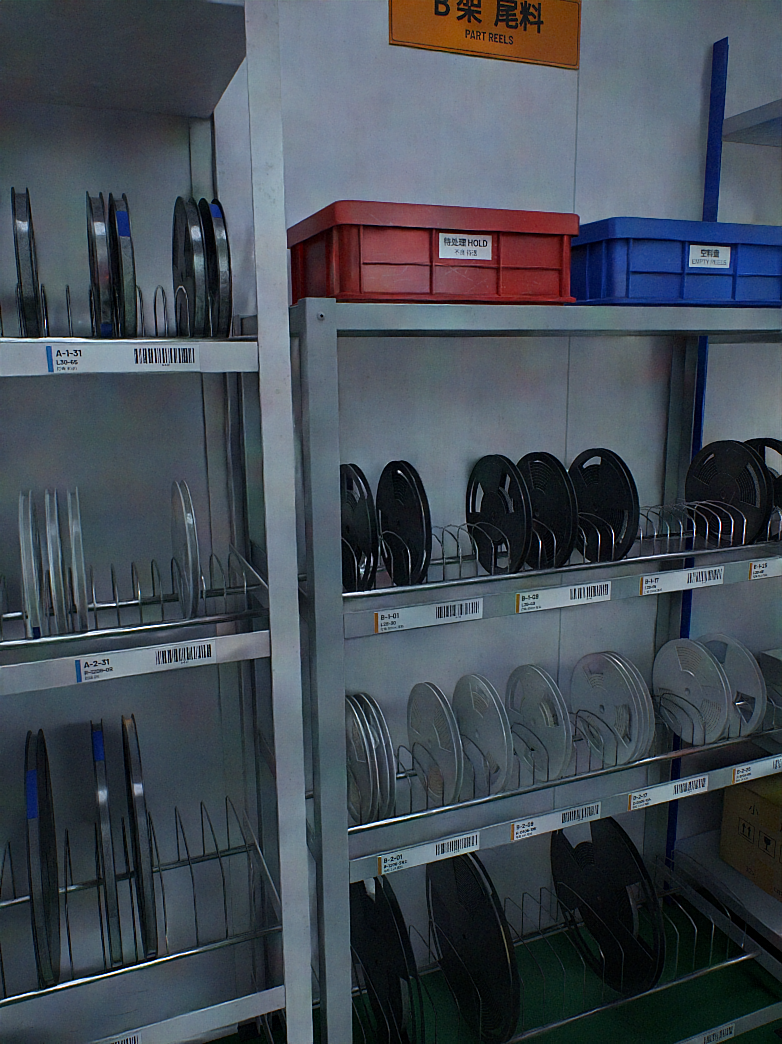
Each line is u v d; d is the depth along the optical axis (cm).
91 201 88.0
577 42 140.7
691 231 115.2
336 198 130.5
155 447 127.2
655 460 163.5
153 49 92.8
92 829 134.6
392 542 113.8
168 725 136.1
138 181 119.4
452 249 103.3
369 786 107.4
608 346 154.5
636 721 122.3
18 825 130.0
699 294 118.8
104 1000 140.9
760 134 149.6
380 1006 128.0
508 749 115.5
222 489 131.4
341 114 128.4
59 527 94.6
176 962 144.6
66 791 131.8
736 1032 139.2
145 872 100.1
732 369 166.5
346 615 97.8
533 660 161.4
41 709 128.0
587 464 157.7
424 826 159.0
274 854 146.9
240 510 134.0
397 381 140.1
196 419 128.7
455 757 111.3
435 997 157.5
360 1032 149.6
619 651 169.1
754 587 179.9
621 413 158.4
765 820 164.3
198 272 87.8
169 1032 99.3
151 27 86.6
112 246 92.9
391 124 131.6
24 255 81.5
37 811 98.3
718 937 172.8
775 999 156.2
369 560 101.3
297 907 102.6
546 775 123.4
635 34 144.7
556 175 144.0
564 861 160.5
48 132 114.0
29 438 120.3
